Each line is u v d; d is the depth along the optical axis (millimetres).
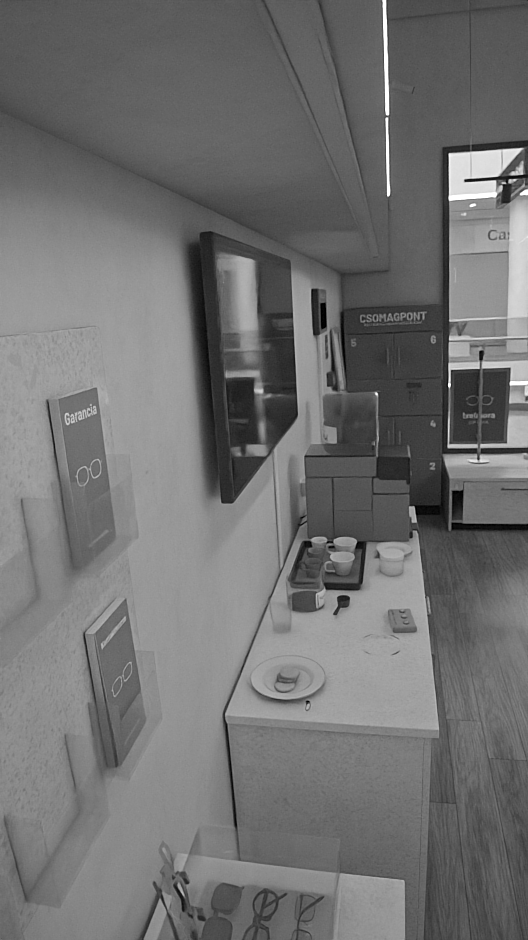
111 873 857
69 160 764
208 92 618
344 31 490
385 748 1388
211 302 1206
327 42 499
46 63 512
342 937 923
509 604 3635
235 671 1572
